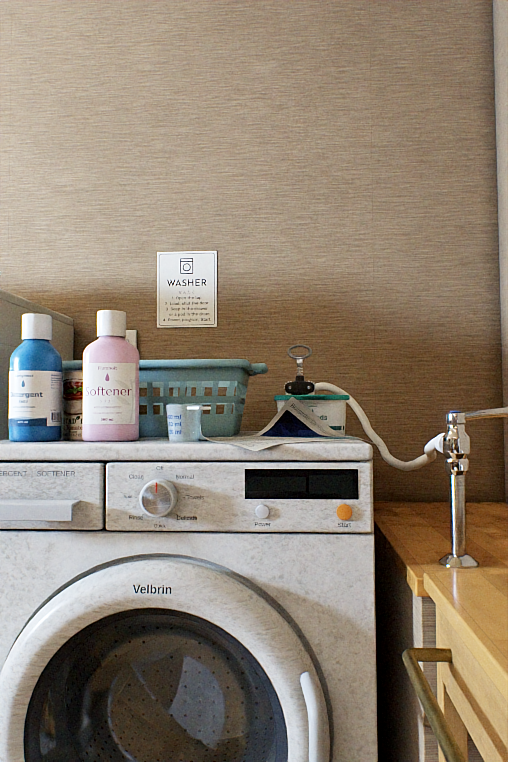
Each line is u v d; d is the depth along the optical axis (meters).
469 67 1.462
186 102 1.506
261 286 1.470
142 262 1.493
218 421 1.069
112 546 0.850
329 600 0.826
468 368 1.426
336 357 1.449
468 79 1.460
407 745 0.880
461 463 0.831
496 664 0.462
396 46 1.476
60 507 0.817
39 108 1.531
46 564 0.855
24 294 1.510
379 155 1.466
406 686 0.884
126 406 0.924
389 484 1.426
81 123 1.522
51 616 0.806
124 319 0.947
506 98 1.377
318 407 1.093
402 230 1.453
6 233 1.521
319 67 1.487
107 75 1.523
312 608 0.827
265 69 1.496
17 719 0.802
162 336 1.480
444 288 1.440
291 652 0.785
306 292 1.462
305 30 1.494
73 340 1.477
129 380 0.928
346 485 0.825
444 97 1.462
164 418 1.073
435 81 1.466
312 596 0.827
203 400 1.066
